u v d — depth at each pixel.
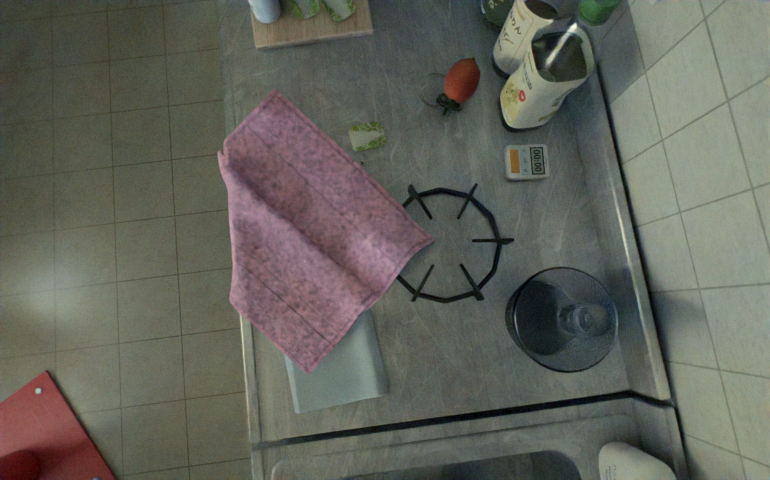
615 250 0.619
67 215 1.537
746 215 0.429
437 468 0.784
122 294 1.492
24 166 1.565
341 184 0.666
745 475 0.470
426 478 0.781
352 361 0.628
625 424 0.619
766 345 0.425
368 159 0.684
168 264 1.510
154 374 1.450
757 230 0.419
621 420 0.618
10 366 1.452
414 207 0.672
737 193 0.436
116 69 1.628
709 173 0.467
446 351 0.637
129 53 1.639
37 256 1.512
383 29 0.721
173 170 1.565
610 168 0.610
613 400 0.627
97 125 1.592
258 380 0.629
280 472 0.605
